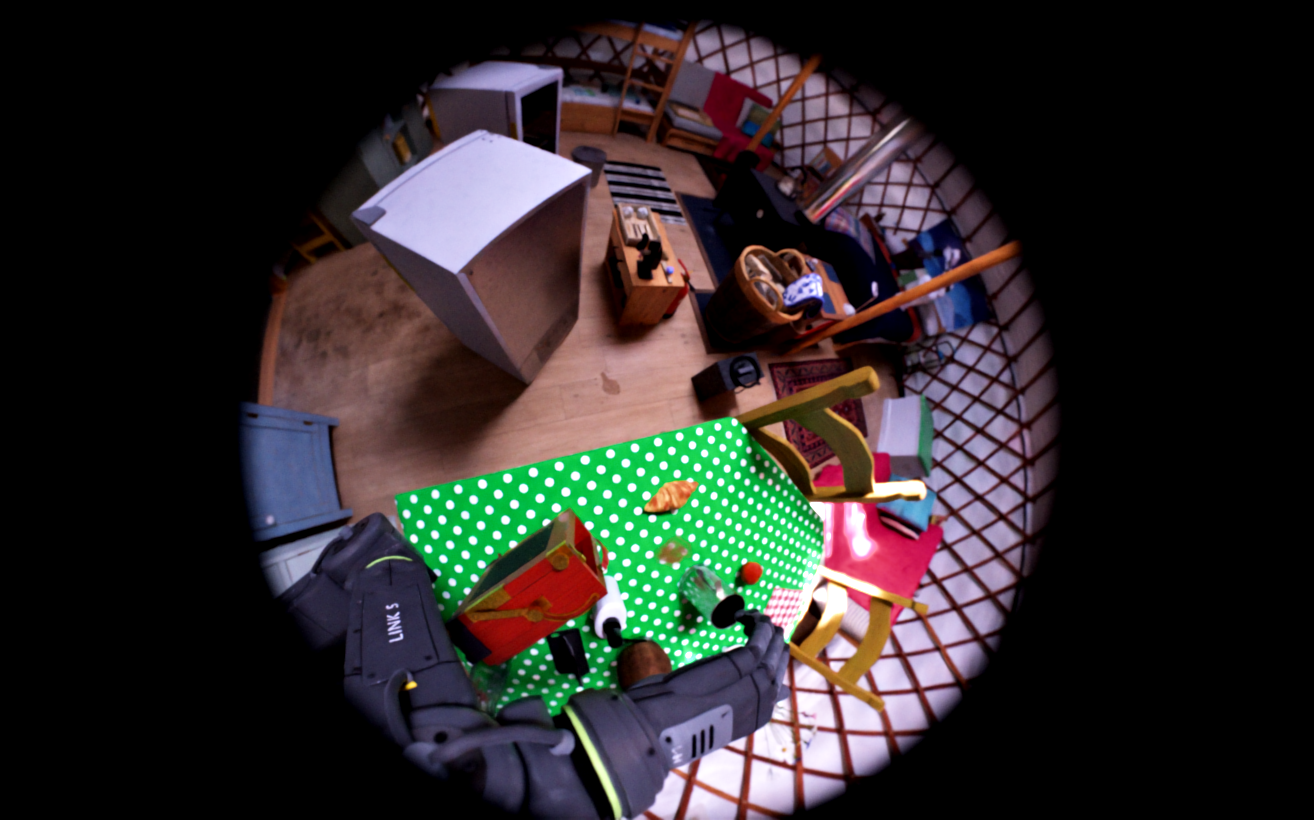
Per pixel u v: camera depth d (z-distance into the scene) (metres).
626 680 0.350
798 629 1.568
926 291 0.684
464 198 0.340
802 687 1.151
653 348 1.380
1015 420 1.071
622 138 1.544
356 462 0.793
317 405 0.712
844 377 0.381
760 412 0.578
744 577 0.533
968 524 1.239
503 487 0.427
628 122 1.611
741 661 0.092
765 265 1.168
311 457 0.569
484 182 0.356
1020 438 1.010
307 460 0.544
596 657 0.435
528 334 0.803
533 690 0.374
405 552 0.148
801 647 0.727
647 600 0.490
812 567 0.667
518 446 1.103
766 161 1.841
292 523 0.402
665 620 0.497
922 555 1.039
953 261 1.165
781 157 2.209
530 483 0.445
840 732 0.678
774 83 1.267
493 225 0.361
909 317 1.692
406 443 0.910
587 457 0.487
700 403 1.439
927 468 1.731
